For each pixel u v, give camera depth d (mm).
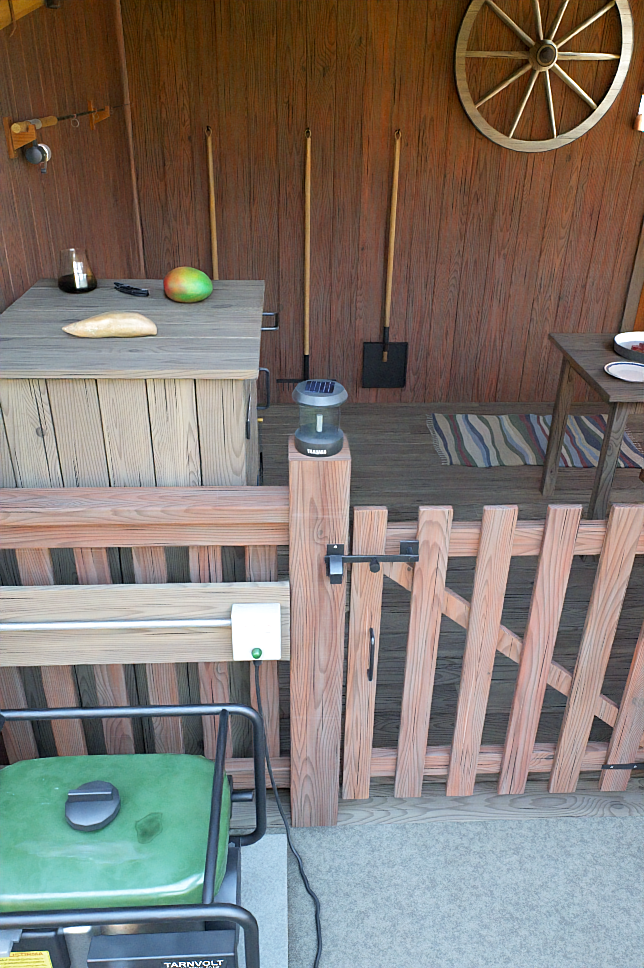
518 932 1738
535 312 4239
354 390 4404
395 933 1730
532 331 4291
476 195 3924
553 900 1806
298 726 1794
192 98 3643
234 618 1549
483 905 1791
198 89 3627
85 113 2629
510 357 4358
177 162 3774
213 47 3548
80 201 2736
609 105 3690
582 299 4220
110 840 1378
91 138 2902
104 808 1396
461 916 1767
